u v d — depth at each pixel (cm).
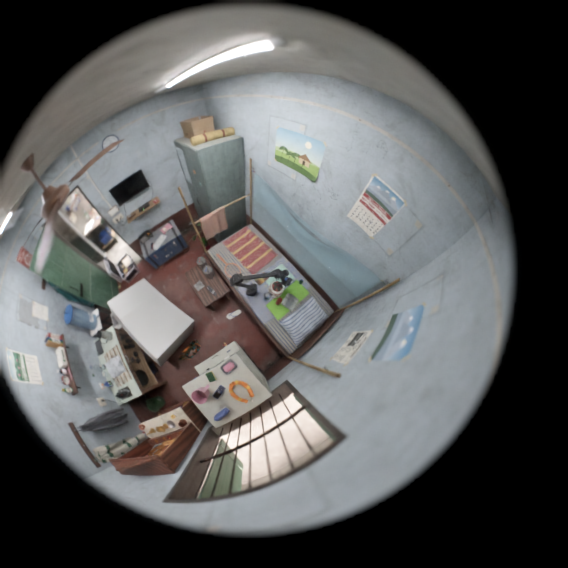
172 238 233.6
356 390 42.1
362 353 63.6
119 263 260.6
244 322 227.0
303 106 64.4
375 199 73.4
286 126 88.7
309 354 132.8
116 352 131.4
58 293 101.8
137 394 111.5
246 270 207.9
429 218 44.4
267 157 131.5
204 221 177.9
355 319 114.1
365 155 60.1
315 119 67.2
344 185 88.3
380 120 35.8
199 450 53.3
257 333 219.4
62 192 27.4
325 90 43.8
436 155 21.0
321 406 49.2
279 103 74.2
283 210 168.5
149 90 46.5
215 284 209.8
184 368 193.3
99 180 118.5
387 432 13.2
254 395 92.0
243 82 72.5
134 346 180.0
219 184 169.7
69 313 99.0
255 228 240.1
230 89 87.2
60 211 137.3
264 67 39.0
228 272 206.9
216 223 194.2
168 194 219.2
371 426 19.8
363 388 39.7
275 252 218.4
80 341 108.4
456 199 22.0
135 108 80.7
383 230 80.3
